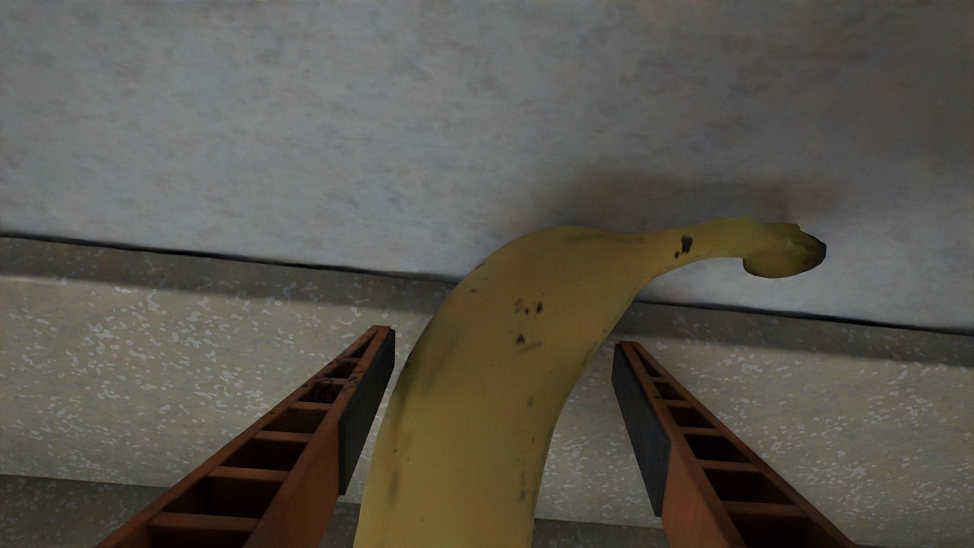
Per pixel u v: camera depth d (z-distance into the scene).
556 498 0.242
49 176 0.177
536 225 0.183
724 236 0.152
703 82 0.155
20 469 0.238
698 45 0.149
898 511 0.242
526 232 0.185
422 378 0.130
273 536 0.073
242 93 0.160
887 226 0.181
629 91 0.157
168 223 0.186
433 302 0.187
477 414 0.125
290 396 0.108
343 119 0.163
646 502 0.242
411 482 0.122
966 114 0.159
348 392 0.111
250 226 0.186
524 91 0.157
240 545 0.074
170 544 0.074
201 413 0.214
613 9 0.144
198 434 0.221
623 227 0.183
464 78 0.156
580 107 0.160
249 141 0.168
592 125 0.163
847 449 0.218
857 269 0.191
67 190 0.180
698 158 0.168
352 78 0.156
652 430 0.108
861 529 0.251
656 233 0.151
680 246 0.150
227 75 0.157
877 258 0.188
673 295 0.199
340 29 0.149
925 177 0.170
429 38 0.150
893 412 0.205
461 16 0.146
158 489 0.245
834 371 0.193
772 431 0.212
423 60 0.153
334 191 0.178
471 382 0.127
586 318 0.138
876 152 0.166
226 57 0.154
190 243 0.191
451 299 0.141
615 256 0.144
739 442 0.101
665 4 0.143
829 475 0.228
